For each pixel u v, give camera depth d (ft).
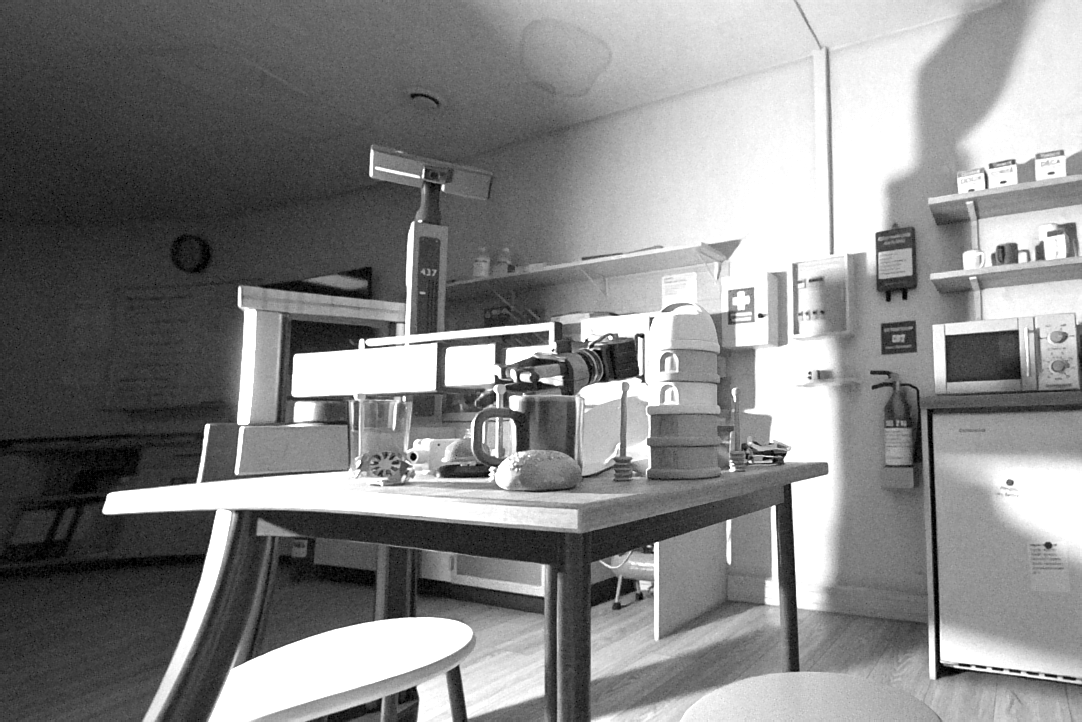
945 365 6.524
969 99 8.155
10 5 9.927
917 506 8.052
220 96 10.741
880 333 8.435
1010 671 5.829
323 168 12.918
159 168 13.773
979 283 7.594
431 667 2.797
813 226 8.983
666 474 2.082
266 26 8.946
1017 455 5.802
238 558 2.227
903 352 8.269
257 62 9.715
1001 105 7.972
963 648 5.872
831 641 7.130
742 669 6.313
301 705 2.524
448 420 8.955
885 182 8.568
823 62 8.999
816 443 8.711
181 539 12.779
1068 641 5.494
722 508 2.397
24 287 17.954
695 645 7.053
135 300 16.724
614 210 10.593
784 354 9.027
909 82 8.525
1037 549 5.664
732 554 9.146
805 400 8.831
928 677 6.016
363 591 9.555
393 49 9.002
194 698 2.193
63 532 14.044
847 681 2.570
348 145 11.885
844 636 7.299
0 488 14.506
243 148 12.365
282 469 3.641
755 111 9.544
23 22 10.186
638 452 2.422
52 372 17.452
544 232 11.254
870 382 8.442
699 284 9.725
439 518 1.594
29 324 17.818
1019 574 5.714
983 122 8.056
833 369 8.685
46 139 13.397
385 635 3.195
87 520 13.871
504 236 11.691
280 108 10.795
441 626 3.343
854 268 8.658
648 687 5.874
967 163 8.108
